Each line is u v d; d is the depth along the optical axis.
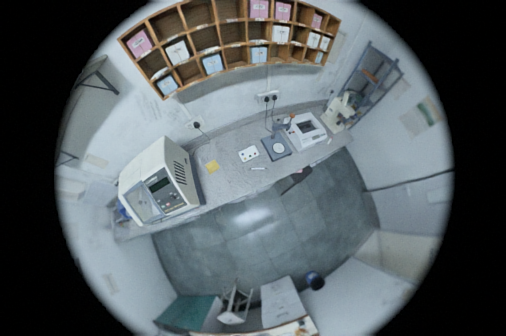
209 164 0.776
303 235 1.365
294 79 0.588
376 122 0.850
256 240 1.380
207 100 0.532
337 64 0.453
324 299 0.632
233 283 1.148
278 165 0.774
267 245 1.350
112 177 0.464
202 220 1.479
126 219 0.554
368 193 1.299
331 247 1.253
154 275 0.830
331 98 0.916
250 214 1.498
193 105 0.514
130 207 0.395
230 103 0.635
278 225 1.434
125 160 0.478
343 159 1.702
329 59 0.413
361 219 1.331
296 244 1.330
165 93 0.306
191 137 0.749
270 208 1.513
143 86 0.235
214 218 1.488
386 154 0.858
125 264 0.494
